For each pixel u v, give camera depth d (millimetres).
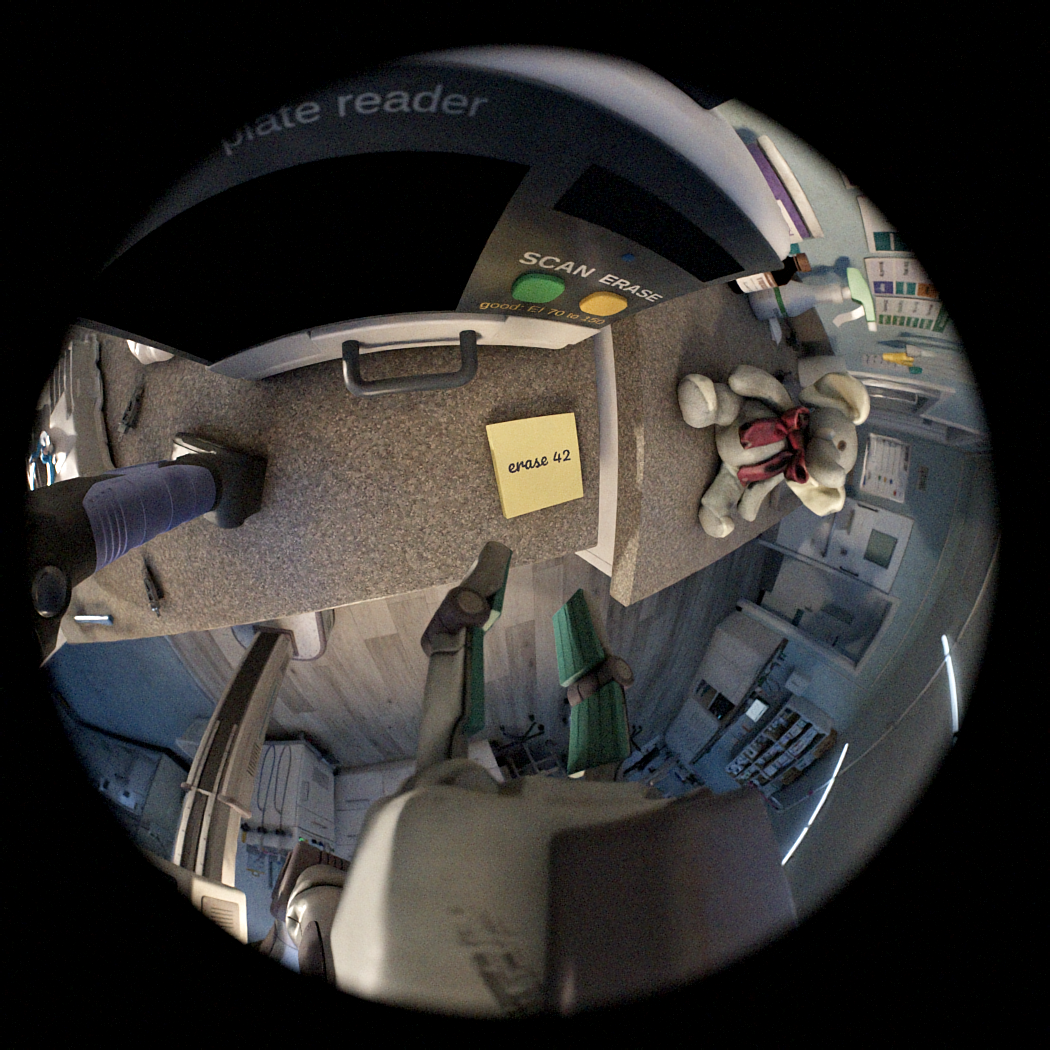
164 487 55
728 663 2584
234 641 858
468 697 52
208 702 821
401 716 1379
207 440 105
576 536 259
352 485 172
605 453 304
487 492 212
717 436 275
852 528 1237
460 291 83
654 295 81
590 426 227
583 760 64
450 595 76
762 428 208
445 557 217
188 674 734
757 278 173
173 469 65
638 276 68
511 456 201
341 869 84
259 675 521
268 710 476
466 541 219
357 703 1236
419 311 95
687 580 2043
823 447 152
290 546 165
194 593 132
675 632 2292
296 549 168
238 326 50
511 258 63
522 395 197
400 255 52
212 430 112
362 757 1392
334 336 94
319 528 171
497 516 222
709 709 2876
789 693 2008
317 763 1038
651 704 2837
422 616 1219
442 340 135
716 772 2960
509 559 114
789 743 1703
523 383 194
